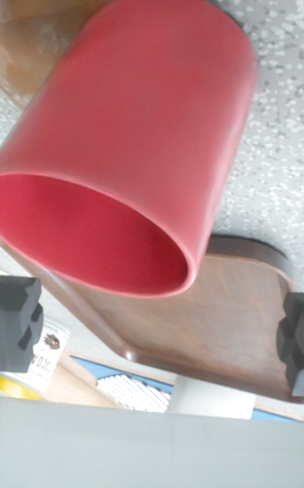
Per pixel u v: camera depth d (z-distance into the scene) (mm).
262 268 299
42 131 131
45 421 52
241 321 390
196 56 145
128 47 144
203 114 139
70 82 142
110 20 157
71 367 1055
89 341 703
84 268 190
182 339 498
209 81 144
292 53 163
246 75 161
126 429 51
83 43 156
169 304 421
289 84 175
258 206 251
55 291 482
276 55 167
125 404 1222
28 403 56
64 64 154
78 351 805
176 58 142
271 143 207
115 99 132
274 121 195
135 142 125
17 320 90
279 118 192
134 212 202
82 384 1180
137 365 722
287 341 95
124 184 119
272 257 267
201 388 583
